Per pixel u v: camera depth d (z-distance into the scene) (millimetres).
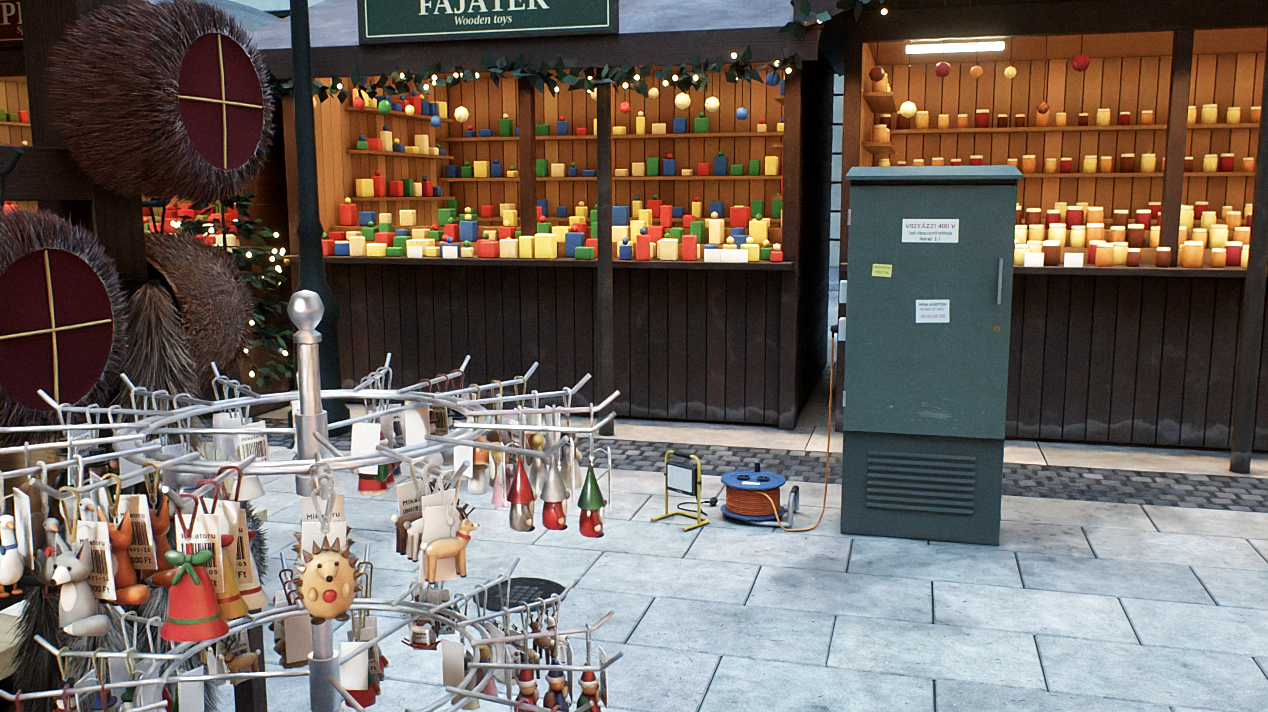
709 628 3251
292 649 733
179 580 448
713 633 3214
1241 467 5007
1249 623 3274
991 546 3994
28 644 940
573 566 3795
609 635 3202
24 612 944
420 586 767
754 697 2805
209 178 1022
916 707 2748
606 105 5571
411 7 5597
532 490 638
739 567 3780
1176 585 3594
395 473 781
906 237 3902
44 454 1255
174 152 985
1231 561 3827
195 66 999
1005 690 2839
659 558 3877
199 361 1157
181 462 518
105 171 1018
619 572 3735
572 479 637
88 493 556
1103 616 3332
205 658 748
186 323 1129
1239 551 3933
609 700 2792
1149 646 3113
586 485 639
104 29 991
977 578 3665
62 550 466
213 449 730
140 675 696
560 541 4070
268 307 6408
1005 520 4317
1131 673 2938
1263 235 4842
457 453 707
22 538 501
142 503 488
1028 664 2996
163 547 506
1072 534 4131
